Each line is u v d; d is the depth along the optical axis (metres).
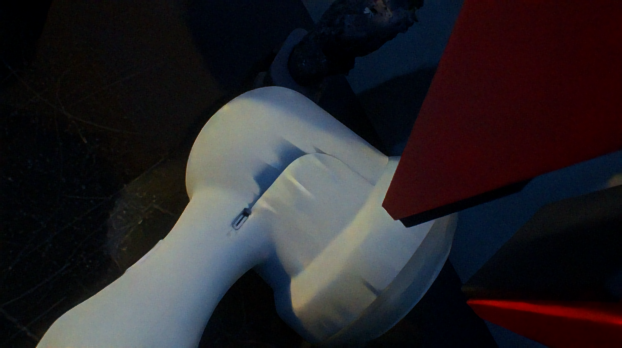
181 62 0.253
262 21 0.306
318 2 0.352
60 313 0.175
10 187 0.181
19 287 0.171
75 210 0.192
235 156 0.190
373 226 0.186
